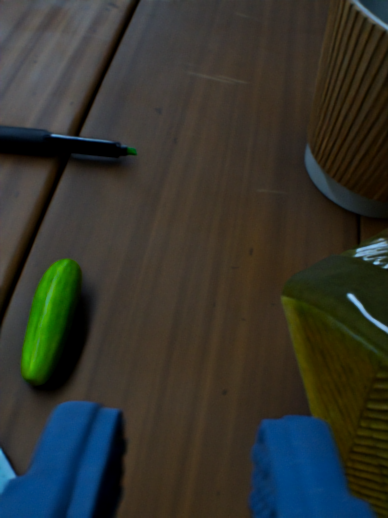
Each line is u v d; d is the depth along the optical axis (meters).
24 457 0.217
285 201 0.311
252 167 0.323
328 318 0.178
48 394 0.233
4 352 0.241
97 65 0.358
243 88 0.363
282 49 0.395
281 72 0.378
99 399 0.235
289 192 0.315
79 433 0.080
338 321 0.174
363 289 0.178
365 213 0.310
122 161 0.313
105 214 0.290
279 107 0.356
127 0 0.407
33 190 0.293
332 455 0.079
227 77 0.367
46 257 0.271
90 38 0.374
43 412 0.229
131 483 0.217
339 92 0.264
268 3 0.430
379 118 0.254
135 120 0.333
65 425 0.082
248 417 0.239
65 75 0.349
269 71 0.377
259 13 0.419
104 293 0.264
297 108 0.358
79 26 0.381
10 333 0.246
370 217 0.312
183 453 0.226
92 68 0.356
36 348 0.227
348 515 0.066
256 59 0.383
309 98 0.366
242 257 0.286
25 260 0.274
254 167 0.323
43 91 0.338
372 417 0.177
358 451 0.192
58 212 0.287
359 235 0.307
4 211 0.283
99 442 0.080
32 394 0.232
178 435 0.230
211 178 0.314
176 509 0.213
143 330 0.256
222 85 0.362
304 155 0.334
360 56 0.238
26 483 0.069
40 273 0.266
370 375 0.170
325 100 0.280
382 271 0.185
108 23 0.387
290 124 0.348
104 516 0.073
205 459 0.226
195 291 0.271
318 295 0.183
